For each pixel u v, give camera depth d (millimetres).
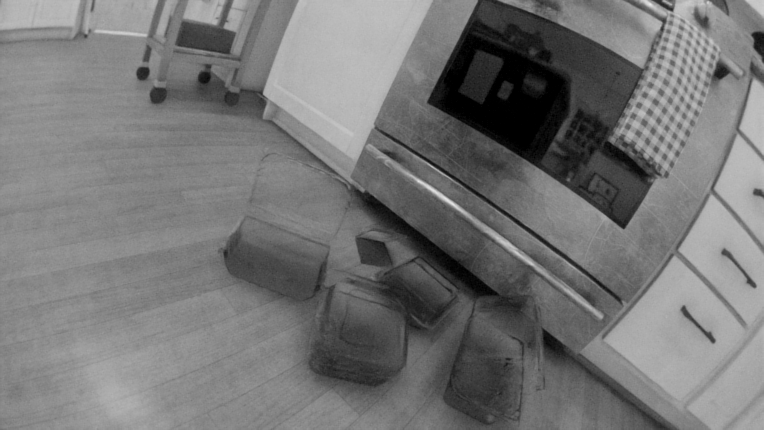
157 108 825
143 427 181
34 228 250
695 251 386
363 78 824
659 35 336
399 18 732
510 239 605
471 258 661
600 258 495
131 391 207
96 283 282
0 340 97
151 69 1153
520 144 1057
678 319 406
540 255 570
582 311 520
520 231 591
